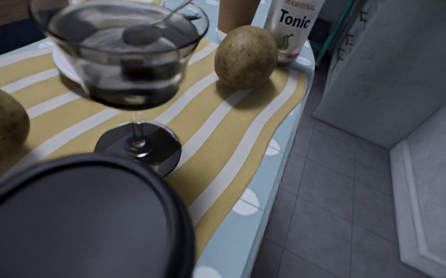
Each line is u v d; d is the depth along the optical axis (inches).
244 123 10.36
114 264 2.45
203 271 6.28
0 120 6.04
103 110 9.51
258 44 10.03
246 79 10.46
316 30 81.45
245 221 7.41
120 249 2.55
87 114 9.24
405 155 56.93
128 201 2.92
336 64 70.12
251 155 9.21
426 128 55.03
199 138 9.30
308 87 13.55
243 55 9.92
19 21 13.43
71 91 9.95
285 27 12.39
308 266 40.48
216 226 7.12
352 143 63.98
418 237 42.62
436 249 39.44
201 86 11.66
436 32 45.84
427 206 44.68
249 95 11.84
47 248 2.40
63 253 2.41
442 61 48.18
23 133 6.65
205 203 7.57
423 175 49.20
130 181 3.11
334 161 58.30
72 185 2.89
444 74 49.35
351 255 43.05
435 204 43.20
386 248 45.14
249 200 7.93
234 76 10.26
